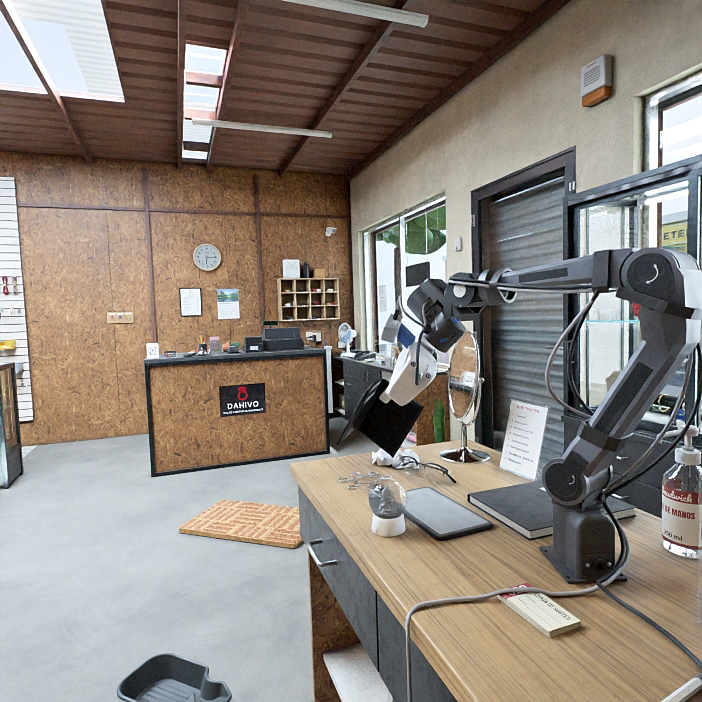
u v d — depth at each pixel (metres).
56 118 4.165
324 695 1.227
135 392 5.378
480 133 3.491
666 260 0.539
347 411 5.602
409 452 1.153
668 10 2.154
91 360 5.213
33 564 2.564
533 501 0.858
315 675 1.216
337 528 0.834
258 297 5.781
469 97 3.593
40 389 5.066
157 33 2.962
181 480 3.824
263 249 5.771
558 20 2.751
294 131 4.300
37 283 5.006
